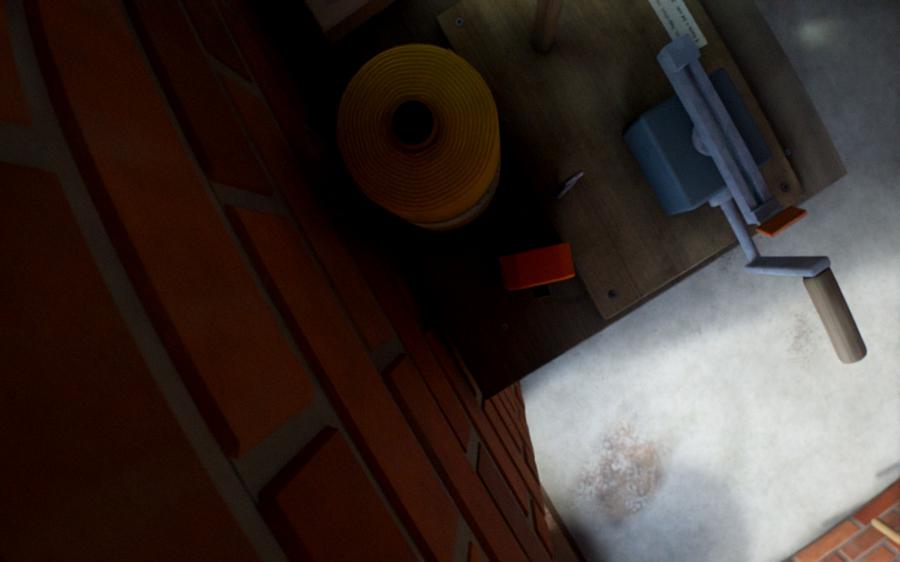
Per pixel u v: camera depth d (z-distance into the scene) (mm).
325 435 204
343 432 226
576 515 1438
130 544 94
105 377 112
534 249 406
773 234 389
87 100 155
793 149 524
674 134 441
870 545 1264
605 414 1425
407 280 548
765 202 414
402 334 411
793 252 1397
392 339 382
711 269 1404
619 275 515
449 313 538
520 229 533
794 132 523
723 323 1409
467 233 534
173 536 106
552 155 512
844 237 1392
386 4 519
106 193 145
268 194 291
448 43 522
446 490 314
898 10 1359
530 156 512
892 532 1150
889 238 1389
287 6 529
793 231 1395
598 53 507
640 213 512
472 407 514
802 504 1424
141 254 148
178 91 232
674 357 1415
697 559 1437
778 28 1372
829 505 1423
